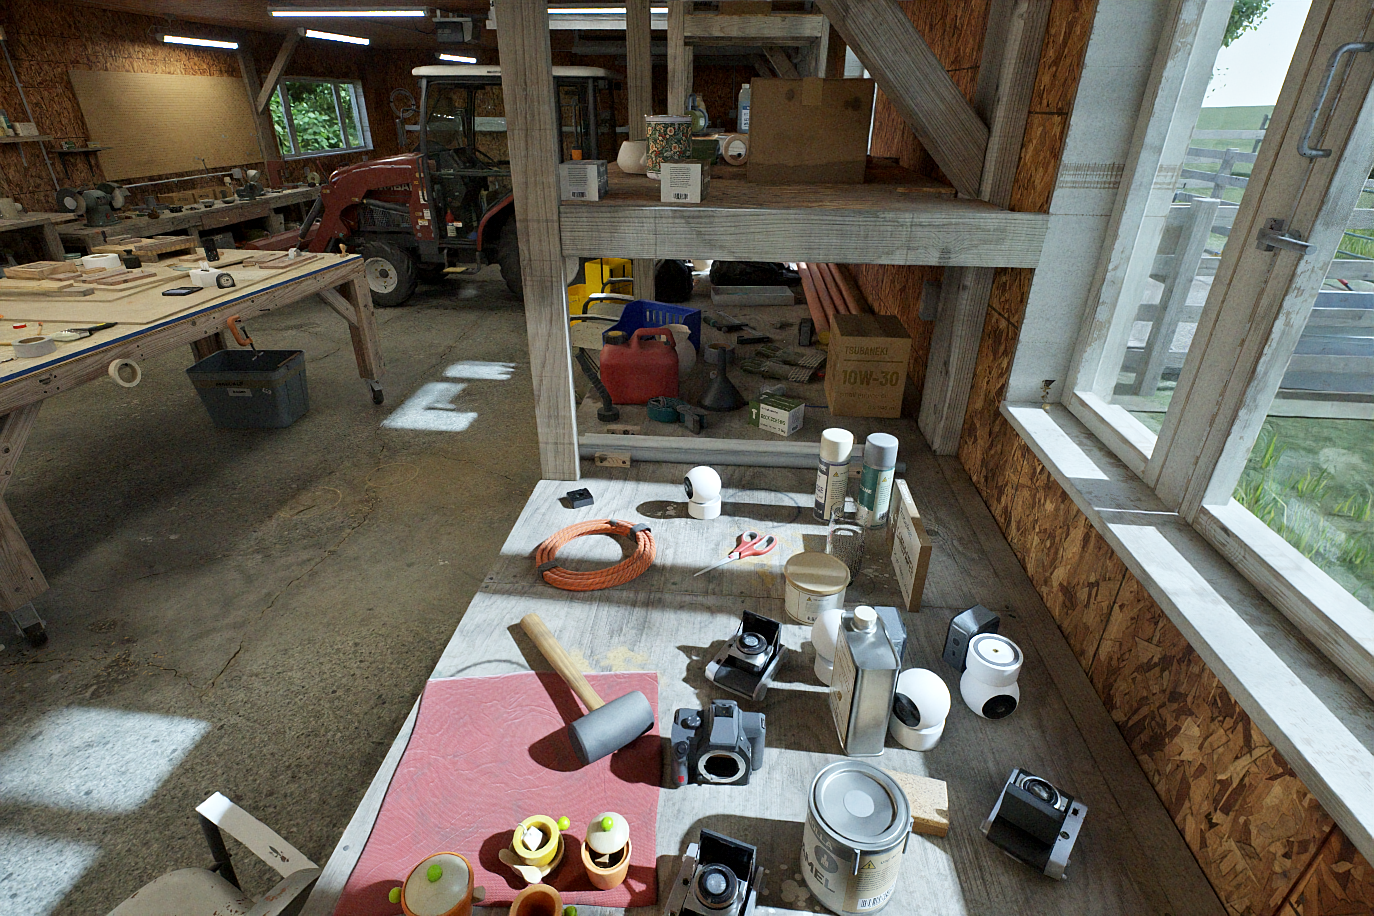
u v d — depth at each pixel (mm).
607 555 1391
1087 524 1135
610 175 1936
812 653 1148
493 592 1284
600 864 800
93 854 1856
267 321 6291
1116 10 1165
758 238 1370
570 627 1200
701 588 1299
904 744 980
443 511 3413
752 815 886
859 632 956
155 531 3237
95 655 2516
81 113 6393
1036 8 1356
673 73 3897
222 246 7509
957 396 1732
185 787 2038
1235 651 811
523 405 4604
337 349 5605
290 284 3659
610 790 915
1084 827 875
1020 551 1391
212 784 2047
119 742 2178
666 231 1378
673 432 1909
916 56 1434
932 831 860
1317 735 704
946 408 1752
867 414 2007
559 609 1242
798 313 2994
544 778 931
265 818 1952
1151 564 964
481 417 4426
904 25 1411
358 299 4241
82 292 3211
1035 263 1351
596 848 791
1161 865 833
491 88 11711
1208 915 782
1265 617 866
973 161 1515
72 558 3044
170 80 7340
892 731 997
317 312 6568
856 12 1407
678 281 3086
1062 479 1200
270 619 2697
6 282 3234
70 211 5983
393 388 4858
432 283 7635
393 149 12103
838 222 1344
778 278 3321
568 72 5670
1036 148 1395
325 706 2313
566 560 1374
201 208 7225
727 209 1350
